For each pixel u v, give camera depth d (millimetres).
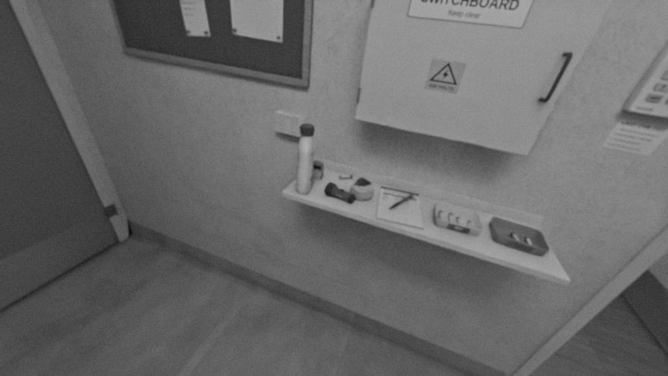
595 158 649
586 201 701
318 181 851
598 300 811
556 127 647
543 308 904
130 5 897
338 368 1170
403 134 788
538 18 487
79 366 1059
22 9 1017
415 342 1230
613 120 603
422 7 539
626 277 749
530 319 944
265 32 777
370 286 1160
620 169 642
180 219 1446
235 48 836
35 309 1233
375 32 591
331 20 710
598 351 1400
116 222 1595
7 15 991
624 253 729
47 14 1068
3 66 1015
